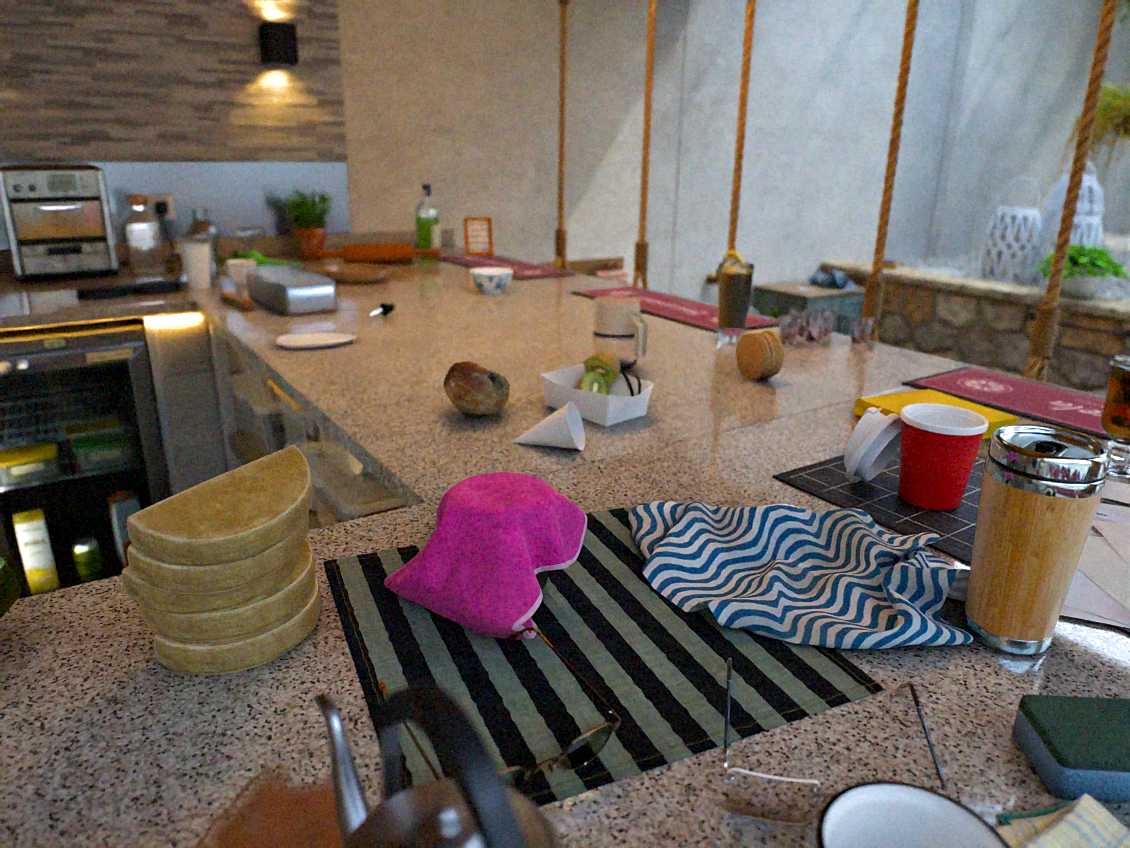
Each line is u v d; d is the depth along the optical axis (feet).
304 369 4.658
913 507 2.925
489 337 5.541
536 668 1.984
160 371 6.839
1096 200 13.341
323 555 2.524
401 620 2.177
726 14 12.508
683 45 12.218
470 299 6.958
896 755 1.711
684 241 13.374
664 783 1.628
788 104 13.816
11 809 1.518
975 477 3.213
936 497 2.864
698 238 13.531
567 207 11.888
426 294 7.167
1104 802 1.583
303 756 1.681
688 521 2.575
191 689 1.881
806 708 1.853
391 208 10.377
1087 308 11.566
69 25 7.857
